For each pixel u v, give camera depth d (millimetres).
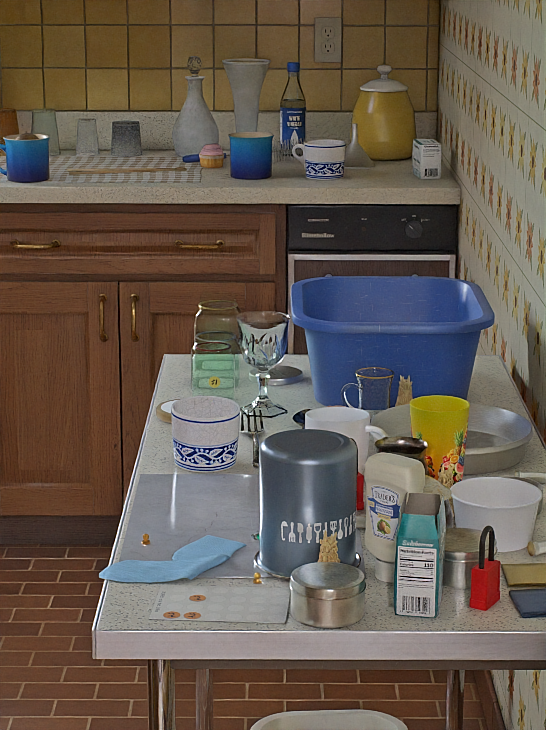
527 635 1854
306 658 1861
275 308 3983
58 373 4007
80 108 4435
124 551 2077
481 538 1897
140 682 3456
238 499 2262
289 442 2008
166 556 2061
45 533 4205
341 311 2929
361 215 3895
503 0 3144
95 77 4414
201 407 2438
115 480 4074
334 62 4403
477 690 3424
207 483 2325
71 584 3958
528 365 2817
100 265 3938
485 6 3418
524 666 1931
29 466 4066
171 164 4197
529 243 2809
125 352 3992
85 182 3921
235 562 2043
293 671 3508
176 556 2055
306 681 3463
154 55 4399
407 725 3276
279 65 4405
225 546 2087
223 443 2367
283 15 4372
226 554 2060
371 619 1885
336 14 4372
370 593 1957
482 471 2372
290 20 4375
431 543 1864
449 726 3109
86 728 3261
